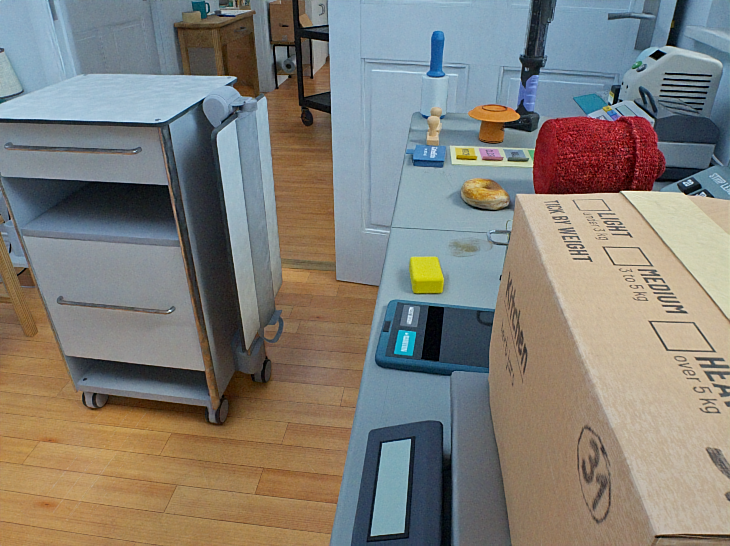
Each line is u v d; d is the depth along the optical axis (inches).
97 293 52.41
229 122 46.06
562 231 14.30
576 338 10.43
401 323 26.43
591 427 9.24
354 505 18.35
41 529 49.42
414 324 26.36
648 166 35.08
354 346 72.87
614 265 12.70
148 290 51.27
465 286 30.14
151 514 51.05
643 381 9.33
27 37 75.01
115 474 54.91
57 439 58.72
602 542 8.55
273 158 136.03
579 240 13.83
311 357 70.91
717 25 53.64
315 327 76.43
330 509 51.75
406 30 65.26
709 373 9.45
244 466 56.00
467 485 16.74
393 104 70.33
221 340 58.49
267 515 51.14
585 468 9.40
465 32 63.68
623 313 11.05
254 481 54.43
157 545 48.35
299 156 137.30
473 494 16.46
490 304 28.64
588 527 9.07
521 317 14.62
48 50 75.13
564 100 64.68
